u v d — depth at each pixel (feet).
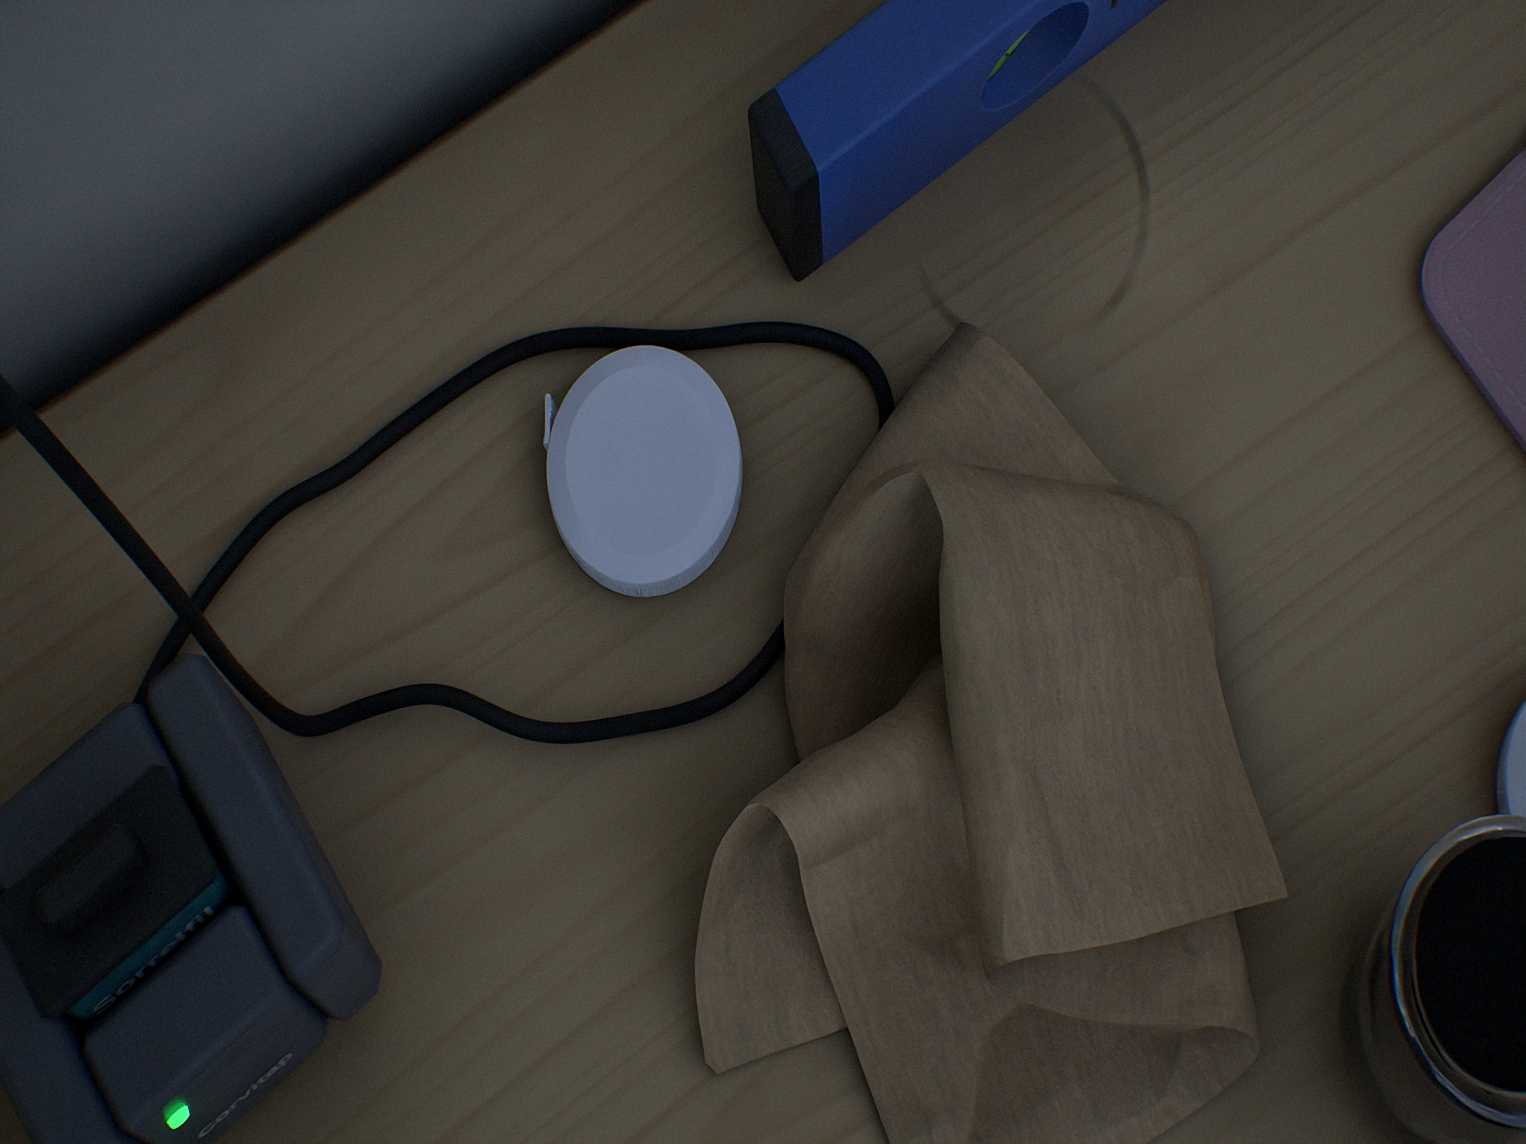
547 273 2.397
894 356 2.365
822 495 2.341
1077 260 2.376
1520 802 2.216
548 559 2.340
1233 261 2.368
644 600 2.328
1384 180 2.378
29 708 2.333
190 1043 2.066
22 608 2.353
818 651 2.241
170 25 2.160
